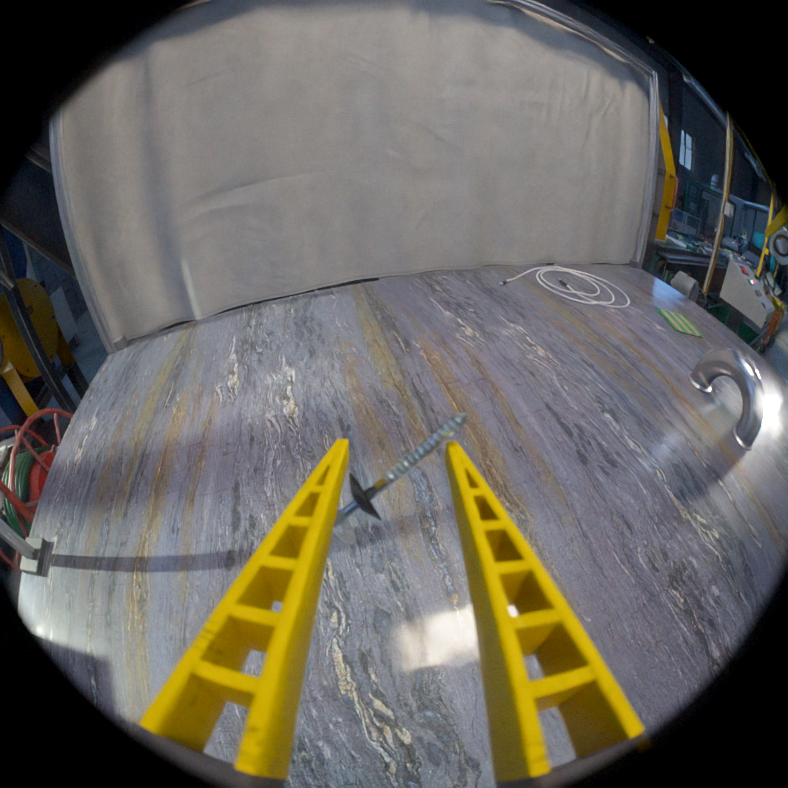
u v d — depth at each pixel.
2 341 0.634
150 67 0.270
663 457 0.327
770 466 0.257
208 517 0.305
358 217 0.675
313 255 0.695
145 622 0.197
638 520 0.270
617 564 0.238
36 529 0.237
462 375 0.476
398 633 0.220
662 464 0.319
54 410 0.608
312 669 0.192
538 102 0.548
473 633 0.215
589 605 0.214
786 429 0.298
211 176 0.505
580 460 0.344
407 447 0.379
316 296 0.713
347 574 0.265
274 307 0.686
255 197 0.567
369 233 0.705
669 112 5.788
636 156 0.670
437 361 0.504
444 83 0.496
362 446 0.383
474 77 0.484
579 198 0.747
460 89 0.506
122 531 0.275
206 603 0.229
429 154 0.612
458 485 0.098
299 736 0.139
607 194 0.759
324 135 0.528
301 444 0.387
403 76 0.466
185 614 0.216
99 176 0.379
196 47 0.286
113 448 0.376
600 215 0.802
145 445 0.384
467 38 0.407
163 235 0.542
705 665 0.110
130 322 0.621
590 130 0.604
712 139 6.659
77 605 0.181
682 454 0.324
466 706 0.162
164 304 0.643
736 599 0.147
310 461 0.367
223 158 0.489
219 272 0.645
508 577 0.062
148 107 0.338
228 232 0.597
